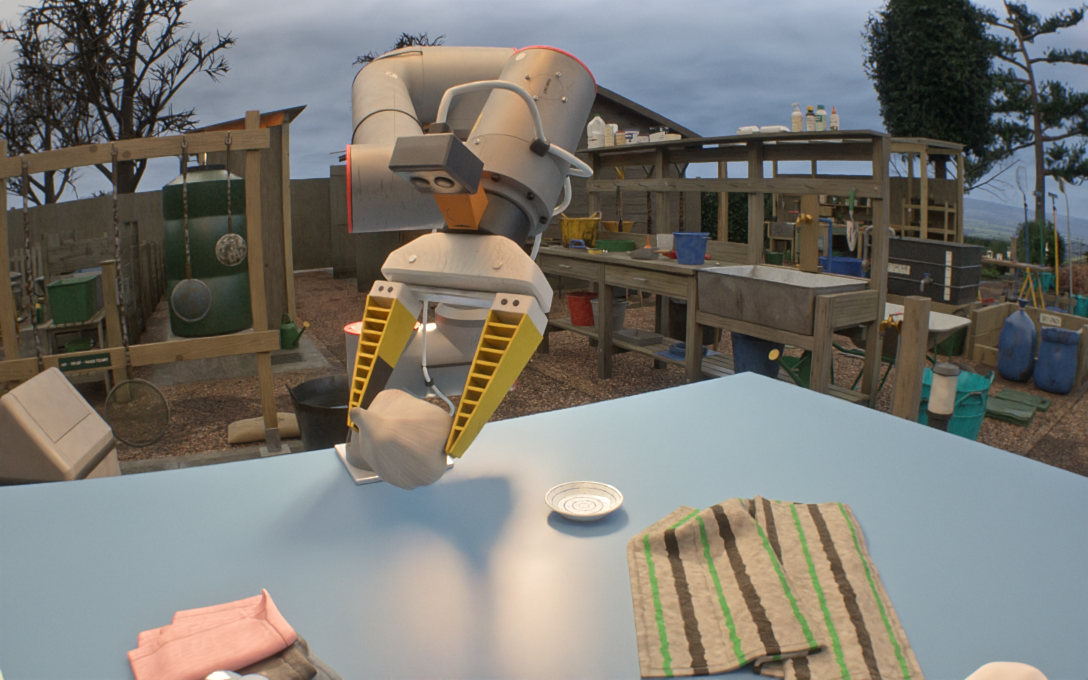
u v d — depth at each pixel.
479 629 0.599
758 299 3.149
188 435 3.375
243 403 3.998
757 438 1.090
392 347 0.435
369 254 9.079
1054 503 0.689
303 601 0.632
